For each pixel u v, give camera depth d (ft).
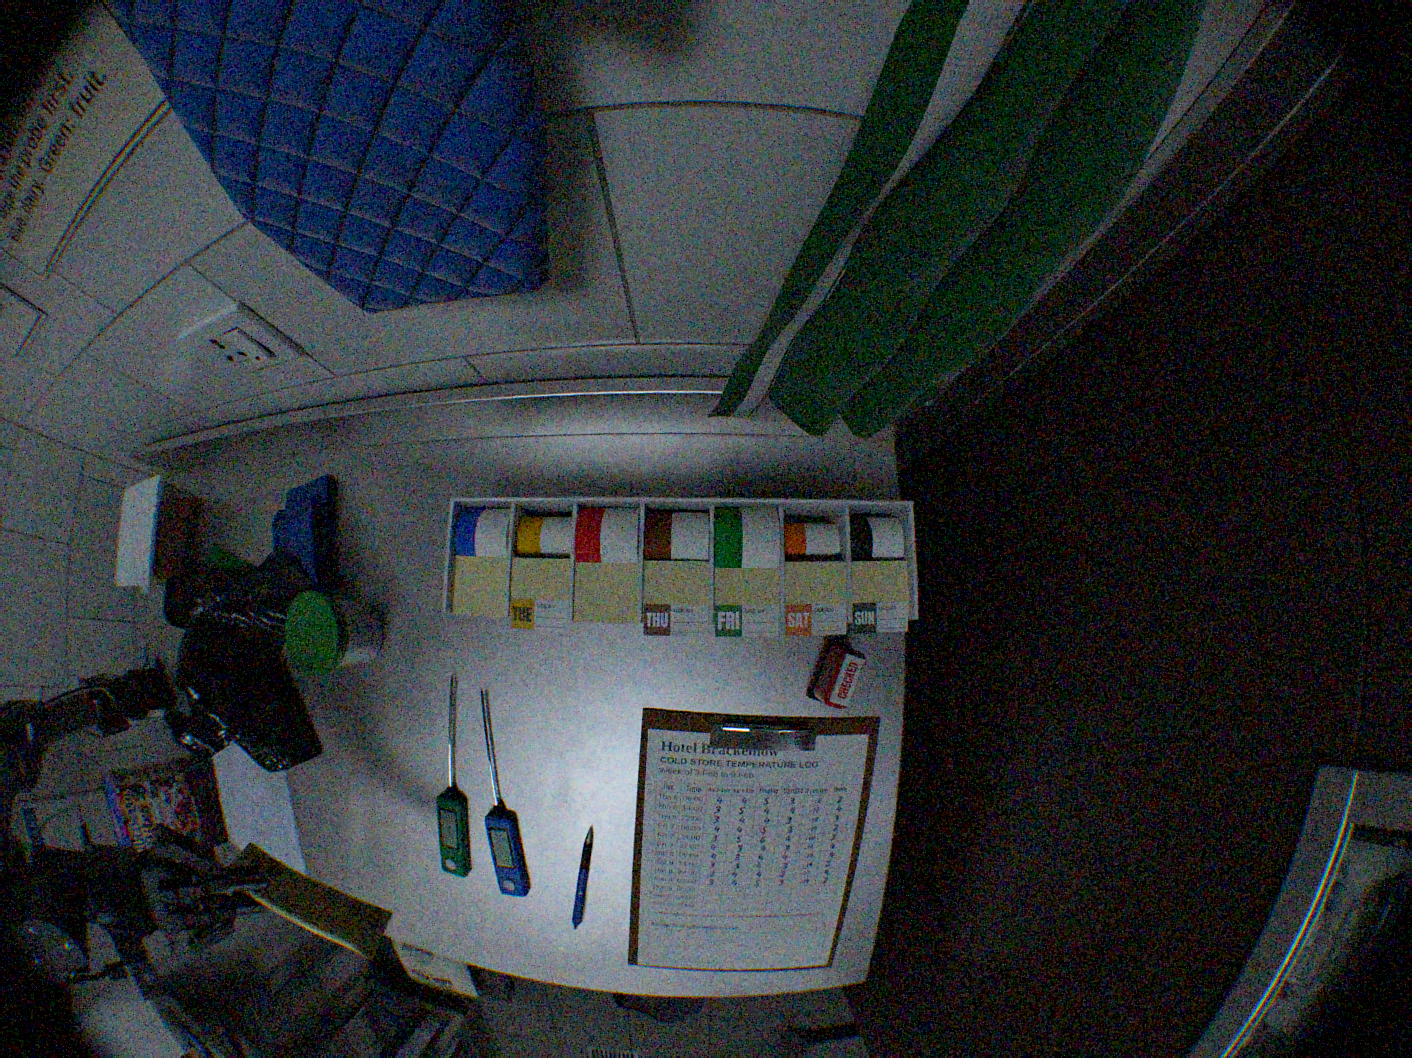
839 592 1.164
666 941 1.127
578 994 3.308
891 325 0.657
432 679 1.314
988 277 0.506
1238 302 0.333
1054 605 0.929
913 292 0.581
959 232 0.418
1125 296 0.607
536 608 1.158
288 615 1.075
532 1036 3.090
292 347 0.865
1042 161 0.301
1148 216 0.395
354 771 1.238
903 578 1.168
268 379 1.022
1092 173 0.260
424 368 1.130
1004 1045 0.467
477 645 1.337
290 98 0.204
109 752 1.030
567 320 0.974
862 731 1.273
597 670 1.325
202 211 0.367
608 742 1.283
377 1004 2.541
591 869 1.196
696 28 0.326
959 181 0.354
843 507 1.205
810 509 1.250
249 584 1.116
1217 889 0.228
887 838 1.206
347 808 1.205
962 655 1.363
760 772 1.252
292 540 1.284
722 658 1.331
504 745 1.277
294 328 0.816
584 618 1.155
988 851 0.958
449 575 1.148
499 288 0.634
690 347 1.107
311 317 0.795
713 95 0.430
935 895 1.144
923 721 1.567
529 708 1.301
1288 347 0.248
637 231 0.704
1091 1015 0.308
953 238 0.430
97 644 1.163
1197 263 0.402
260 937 1.698
